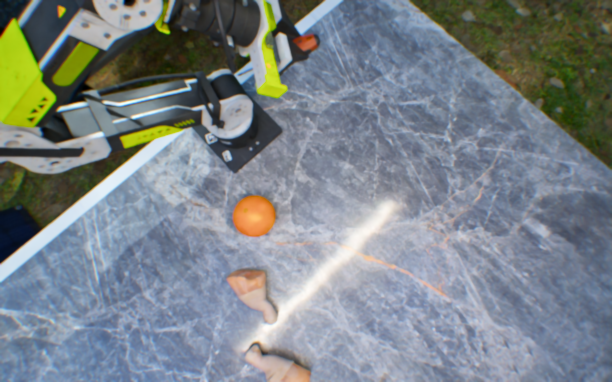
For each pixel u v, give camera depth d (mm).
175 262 580
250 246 586
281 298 566
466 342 549
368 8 702
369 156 625
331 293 568
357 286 570
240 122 541
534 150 628
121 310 562
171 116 425
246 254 583
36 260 581
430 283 571
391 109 647
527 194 608
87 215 599
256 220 517
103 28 264
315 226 594
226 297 566
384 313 560
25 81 270
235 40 346
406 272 576
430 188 611
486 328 555
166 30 317
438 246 586
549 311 561
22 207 1313
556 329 554
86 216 599
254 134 605
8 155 318
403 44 681
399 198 606
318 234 591
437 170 619
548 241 588
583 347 548
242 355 545
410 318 558
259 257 582
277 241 588
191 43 1496
